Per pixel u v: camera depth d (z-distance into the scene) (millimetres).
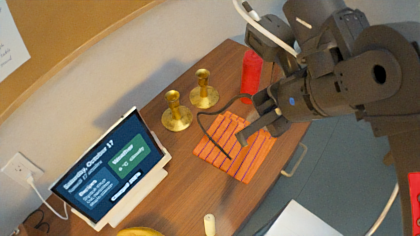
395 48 98
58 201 558
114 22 476
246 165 597
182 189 575
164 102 738
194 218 530
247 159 607
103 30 464
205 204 549
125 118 475
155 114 713
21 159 440
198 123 632
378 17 1748
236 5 217
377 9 1699
